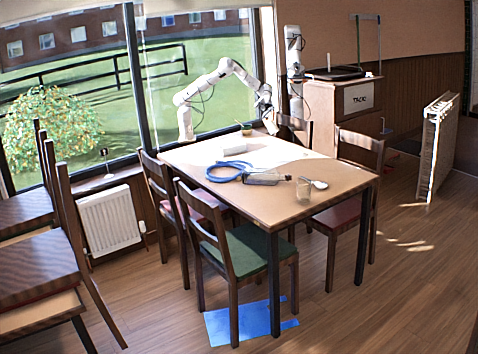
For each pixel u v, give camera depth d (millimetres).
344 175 1979
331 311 2067
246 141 2588
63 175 1143
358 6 3405
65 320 1198
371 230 2298
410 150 4183
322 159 2201
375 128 3144
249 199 1821
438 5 4282
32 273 1246
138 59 2551
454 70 4954
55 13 1915
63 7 1959
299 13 3025
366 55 3666
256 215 1679
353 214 2145
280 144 2483
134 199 2679
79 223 2478
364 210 2019
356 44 3534
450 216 2824
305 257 2573
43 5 1882
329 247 2092
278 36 2976
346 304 2104
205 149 2507
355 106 2941
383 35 3744
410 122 4514
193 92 2473
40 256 1349
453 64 4891
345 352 1772
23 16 1833
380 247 2578
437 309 1933
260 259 1840
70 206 1185
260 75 3189
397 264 2377
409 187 3363
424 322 1863
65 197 1167
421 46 4246
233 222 2411
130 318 2123
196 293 2119
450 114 3124
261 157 2300
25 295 1159
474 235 2532
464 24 4867
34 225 1659
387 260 2432
